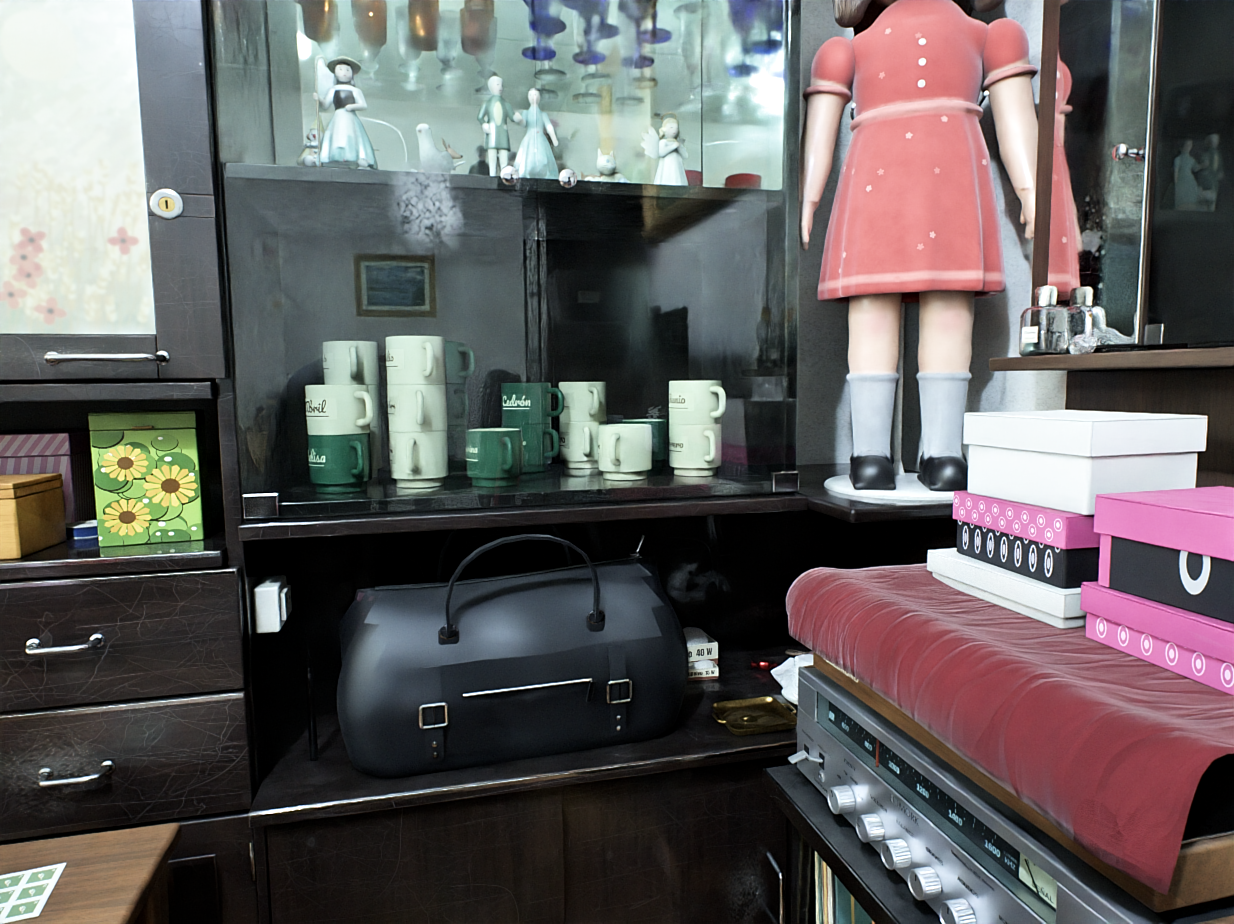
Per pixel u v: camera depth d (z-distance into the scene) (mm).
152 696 922
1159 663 601
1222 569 557
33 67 839
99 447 941
